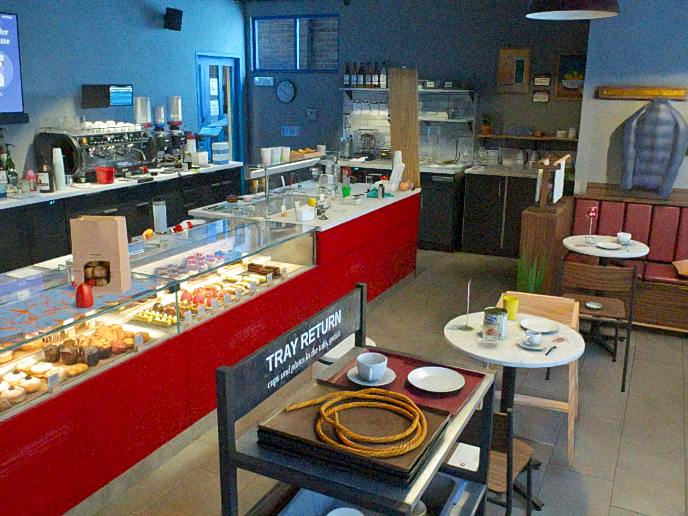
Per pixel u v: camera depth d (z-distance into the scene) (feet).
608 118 16.734
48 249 16.972
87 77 20.406
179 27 23.130
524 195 22.097
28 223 16.335
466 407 5.861
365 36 25.130
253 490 9.706
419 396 6.030
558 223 15.312
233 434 5.060
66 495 8.614
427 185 23.254
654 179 16.100
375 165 23.856
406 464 4.688
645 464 10.486
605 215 17.065
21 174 18.744
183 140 22.944
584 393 12.890
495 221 22.752
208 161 23.776
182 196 21.449
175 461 10.429
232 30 26.642
